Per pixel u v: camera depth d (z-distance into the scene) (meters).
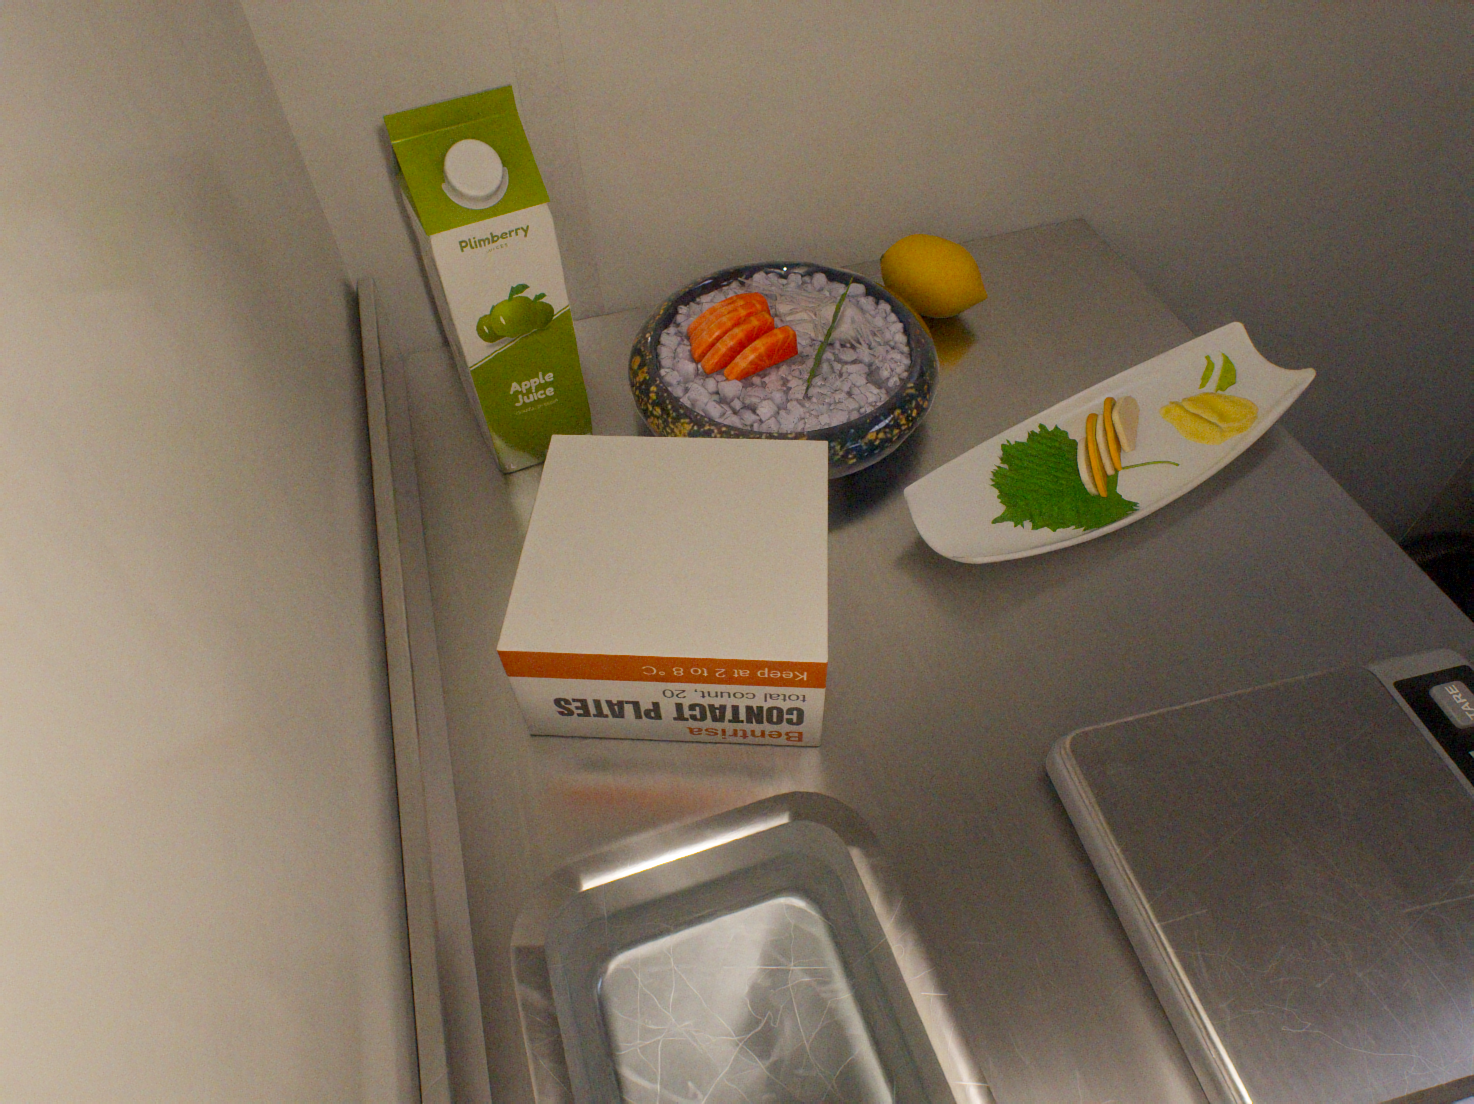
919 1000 0.377
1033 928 0.456
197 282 0.346
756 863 0.440
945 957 0.449
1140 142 0.797
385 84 0.598
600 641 0.464
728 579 0.485
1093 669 0.545
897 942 0.391
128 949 0.197
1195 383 0.673
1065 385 0.697
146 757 0.223
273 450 0.388
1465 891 0.427
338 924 0.326
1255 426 0.632
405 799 0.431
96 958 0.185
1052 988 0.439
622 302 0.768
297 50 0.570
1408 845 0.441
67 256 0.247
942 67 0.696
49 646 0.195
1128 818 0.453
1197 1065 0.405
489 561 0.607
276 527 0.366
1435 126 0.880
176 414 0.294
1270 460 0.644
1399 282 1.034
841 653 0.557
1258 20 0.743
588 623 0.471
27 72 0.251
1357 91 0.823
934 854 0.480
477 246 0.527
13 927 0.164
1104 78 0.742
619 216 0.711
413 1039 0.379
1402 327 1.097
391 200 0.653
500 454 0.639
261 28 0.557
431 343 0.745
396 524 0.536
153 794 0.222
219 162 0.415
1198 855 0.441
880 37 0.666
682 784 0.508
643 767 0.514
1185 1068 0.417
